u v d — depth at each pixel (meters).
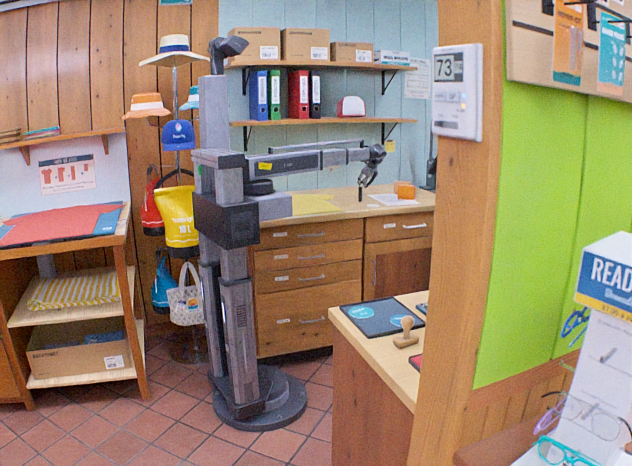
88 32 2.199
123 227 2.014
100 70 2.298
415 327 1.178
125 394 2.236
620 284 0.468
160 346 2.742
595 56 0.579
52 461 1.670
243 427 2.009
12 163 2.234
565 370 0.799
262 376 2.193
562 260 0.693
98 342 2.304
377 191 2.897
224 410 2.091
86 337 2.343
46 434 1.838
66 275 2.462
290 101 2.682
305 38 2.432
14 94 2.140
